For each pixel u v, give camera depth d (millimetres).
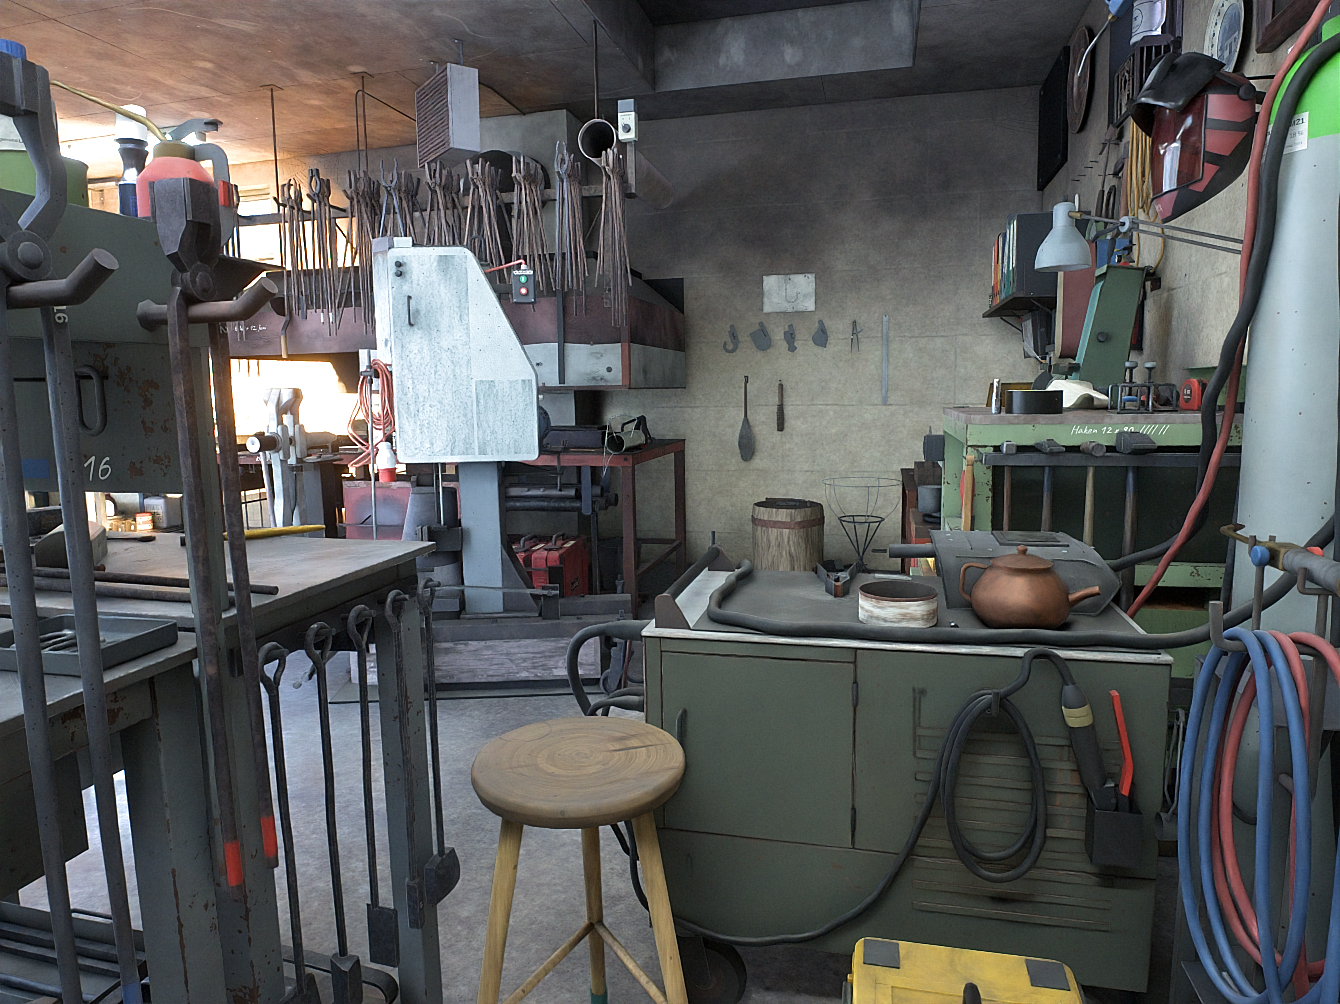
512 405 2804
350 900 1754
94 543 1022
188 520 640
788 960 1550
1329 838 1202
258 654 810
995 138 4432
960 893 1248
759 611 1409
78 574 539
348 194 3569
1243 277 1265
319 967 1191
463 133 3682
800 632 1257
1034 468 1783
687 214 4878
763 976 1508
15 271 492
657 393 5050
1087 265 2376
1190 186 1731
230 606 817
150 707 701
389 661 1125
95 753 555
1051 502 1667
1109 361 2420
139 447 743
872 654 1237
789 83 4297
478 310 2760
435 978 1203
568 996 1465
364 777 990
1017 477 1794
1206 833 920
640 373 3767
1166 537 1736
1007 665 1192
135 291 638
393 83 4190
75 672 639
